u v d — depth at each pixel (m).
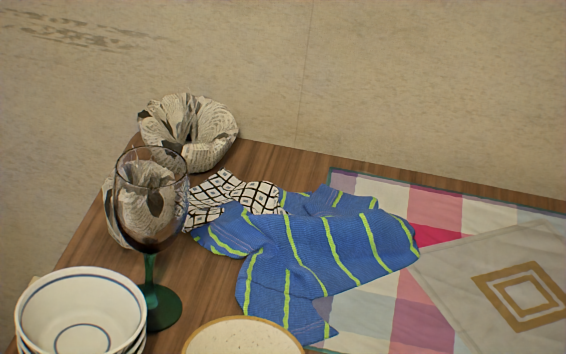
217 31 1.236
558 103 1.198
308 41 1.218
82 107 1.349
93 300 0.942
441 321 1.047
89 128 1.368
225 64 1.262
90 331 0.927
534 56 1.168
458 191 1.240
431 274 1.105
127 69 1.297
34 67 1.326
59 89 1.339
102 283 0.936
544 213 1.218
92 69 1.309
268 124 1.303
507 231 1.181
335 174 1.243
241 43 1.239
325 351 0.996
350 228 1.087
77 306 0.941
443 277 1.103
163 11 1.235
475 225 1.186
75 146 1.392
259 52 1.241
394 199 1.212
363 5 1.174
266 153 1.267
